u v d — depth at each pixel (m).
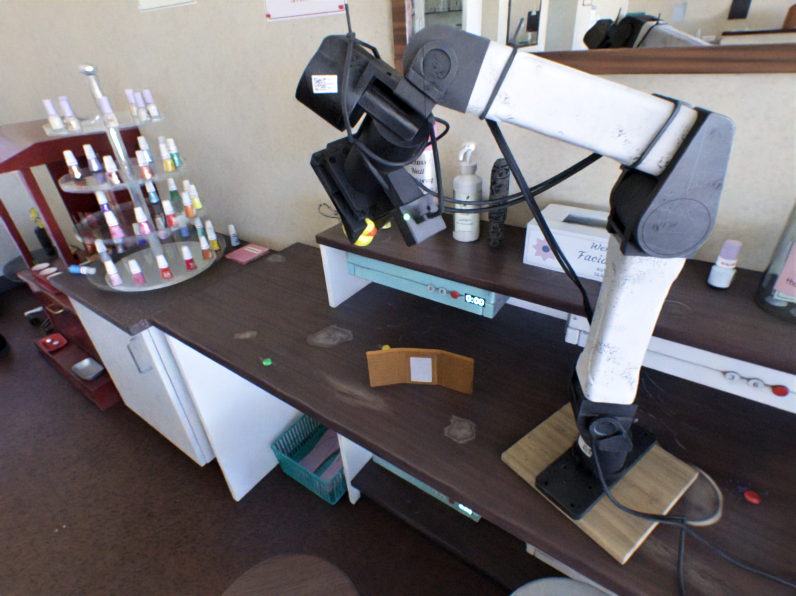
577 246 0.691
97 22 1.485
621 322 0.460
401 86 0.357
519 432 0.680
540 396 0.743
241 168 1.382
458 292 0.777
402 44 0.852
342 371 0.829
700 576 0.491
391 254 0.827
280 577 0.807
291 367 0.849
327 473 1.491
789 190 0.629
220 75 1.239
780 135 0.608
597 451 0.560
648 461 0.605
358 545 1.289
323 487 1.357
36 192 1.464
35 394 1.957
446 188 0.968
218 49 1.195
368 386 0.790
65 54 1.723
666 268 0.412
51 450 1.672
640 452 0.607
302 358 0.871
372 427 0.706
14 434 1.755
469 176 0.798
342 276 1.019
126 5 1.347
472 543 1.158
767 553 0.507
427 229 0.442
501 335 0.897
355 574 1.220
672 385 0.747
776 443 0.635
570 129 0.370
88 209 2.152
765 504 0.557
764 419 0.673
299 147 1.184
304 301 1.061
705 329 0.574
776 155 0.620
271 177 1.314
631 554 0.512
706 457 0.622
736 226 0.686
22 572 1.280
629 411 0.510
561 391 0.750
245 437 1.386
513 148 0.838
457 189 0.809
